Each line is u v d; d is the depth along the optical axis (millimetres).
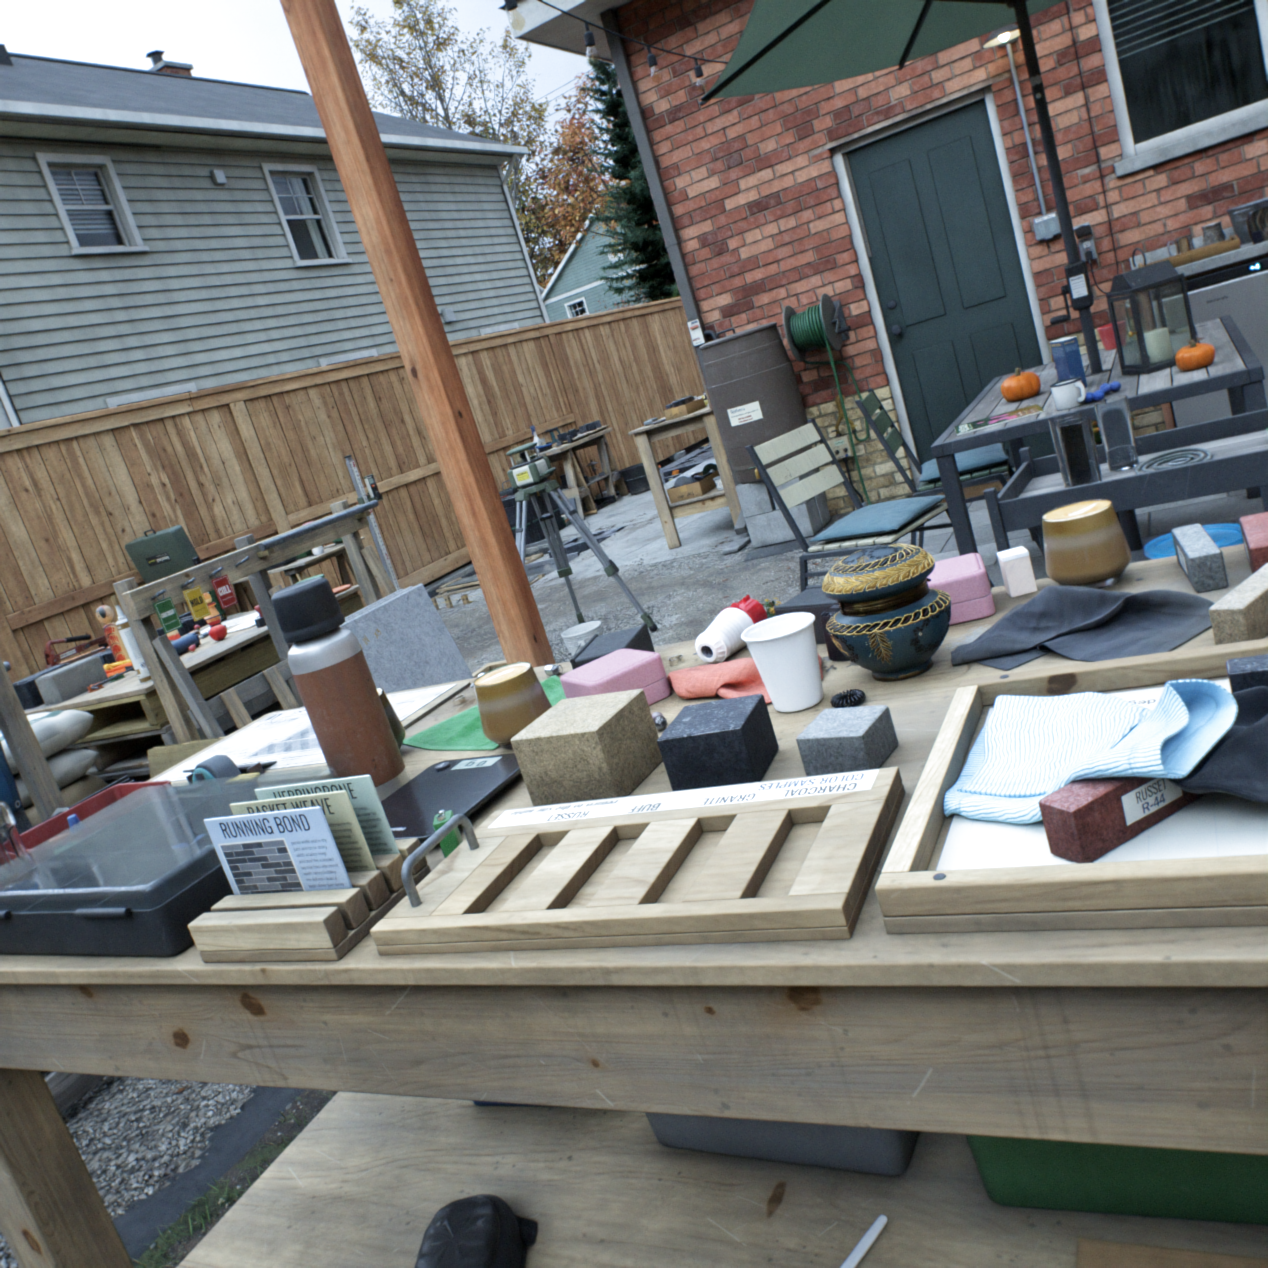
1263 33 5324
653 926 769
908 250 6352
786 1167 1366
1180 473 2013
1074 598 1105
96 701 3572
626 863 862
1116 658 1014
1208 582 1108
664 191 6749
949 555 5065
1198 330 4129
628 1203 1390
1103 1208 1156
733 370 6350
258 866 998
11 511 6419
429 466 9907
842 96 6161
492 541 2670
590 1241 1348
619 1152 1487
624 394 13575
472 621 7304
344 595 4291
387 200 2521
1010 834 746
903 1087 738
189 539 6829
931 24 4398
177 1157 2267
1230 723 687
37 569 6499
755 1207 1319
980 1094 713
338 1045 992
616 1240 1337
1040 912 649
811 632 1131
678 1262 1275
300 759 1574
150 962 1034
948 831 777
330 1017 983
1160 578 1197
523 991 866
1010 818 749
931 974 659
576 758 1054
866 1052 741
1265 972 572
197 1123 2370
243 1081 1076
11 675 6236
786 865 810
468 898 891
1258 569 1080
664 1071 828
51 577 6567
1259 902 591
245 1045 1055
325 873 961
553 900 842
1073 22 5583
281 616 1246
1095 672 922
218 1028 1065
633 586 6732
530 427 11230
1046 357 6198
